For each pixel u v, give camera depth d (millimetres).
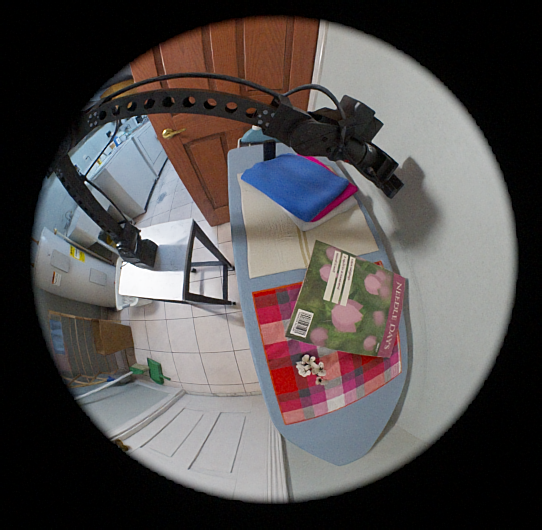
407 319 287
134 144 880
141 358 834
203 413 547
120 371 555
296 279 280
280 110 117
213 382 856
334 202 313
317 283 267
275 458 181
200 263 979
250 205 334
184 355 917
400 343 228
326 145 161
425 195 185
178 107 79
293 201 302
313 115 158
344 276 272
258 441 320
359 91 183
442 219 157
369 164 191
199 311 1057
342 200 316
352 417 167
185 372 861
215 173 782
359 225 326
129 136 779
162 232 477
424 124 90
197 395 785
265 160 370
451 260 147
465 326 87
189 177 729
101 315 818
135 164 1008
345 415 172
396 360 213
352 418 166
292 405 191
